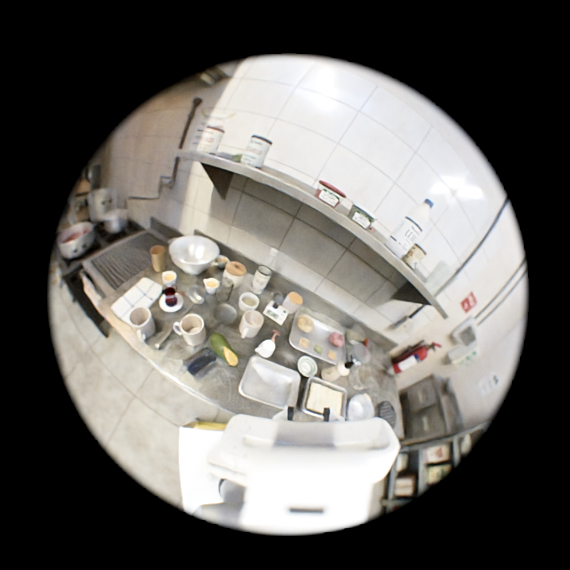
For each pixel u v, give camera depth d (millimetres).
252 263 833
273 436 121
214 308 612
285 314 734
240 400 411
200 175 587
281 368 525
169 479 335
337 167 479
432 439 808
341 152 434
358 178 485
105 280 426
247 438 116
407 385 1380
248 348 564
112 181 595
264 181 354
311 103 311
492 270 424
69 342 402
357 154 422
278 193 602
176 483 337
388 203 508
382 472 64
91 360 513
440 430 639
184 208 719
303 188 557
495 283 446
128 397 585
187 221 771
